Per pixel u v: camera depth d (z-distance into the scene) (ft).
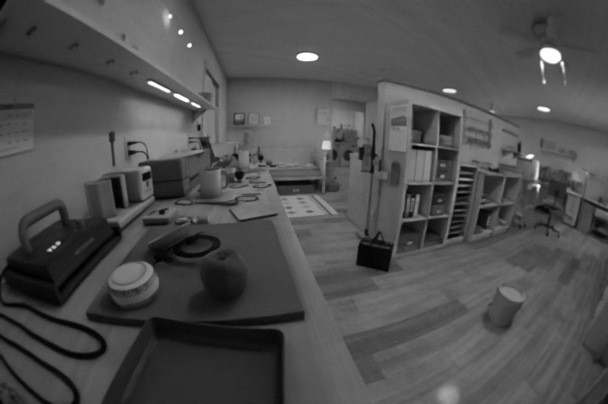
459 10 3.811
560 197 6.668
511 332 3.103
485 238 7.953
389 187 6.905
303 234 8.633
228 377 0.532
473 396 2.081
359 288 5.469
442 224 7.404
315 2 5.036
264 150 15.989
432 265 6.330
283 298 0.888
